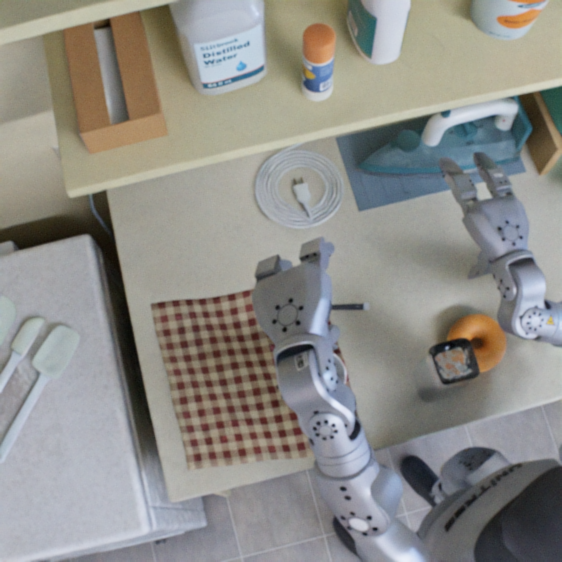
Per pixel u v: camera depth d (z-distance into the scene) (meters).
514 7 0.842
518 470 0.958
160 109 0.835
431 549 0.980
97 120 0.832
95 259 1.320
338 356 1.195
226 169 1.307
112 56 0.883
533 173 1.295
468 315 1.180
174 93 0.899
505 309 0.991
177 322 1.219
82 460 1.198
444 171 1.044
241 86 0.891
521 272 0.963
